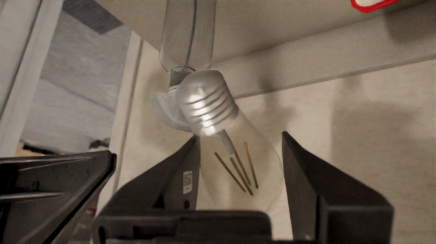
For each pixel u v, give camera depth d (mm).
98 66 2430
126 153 706
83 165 178
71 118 3691
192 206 149
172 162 132
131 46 835
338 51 476
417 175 378
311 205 106
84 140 4632
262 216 89
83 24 1927
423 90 407
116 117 758
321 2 442
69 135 4422
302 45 517
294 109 505
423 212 362
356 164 421
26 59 1468
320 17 472
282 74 519
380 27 451
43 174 184
